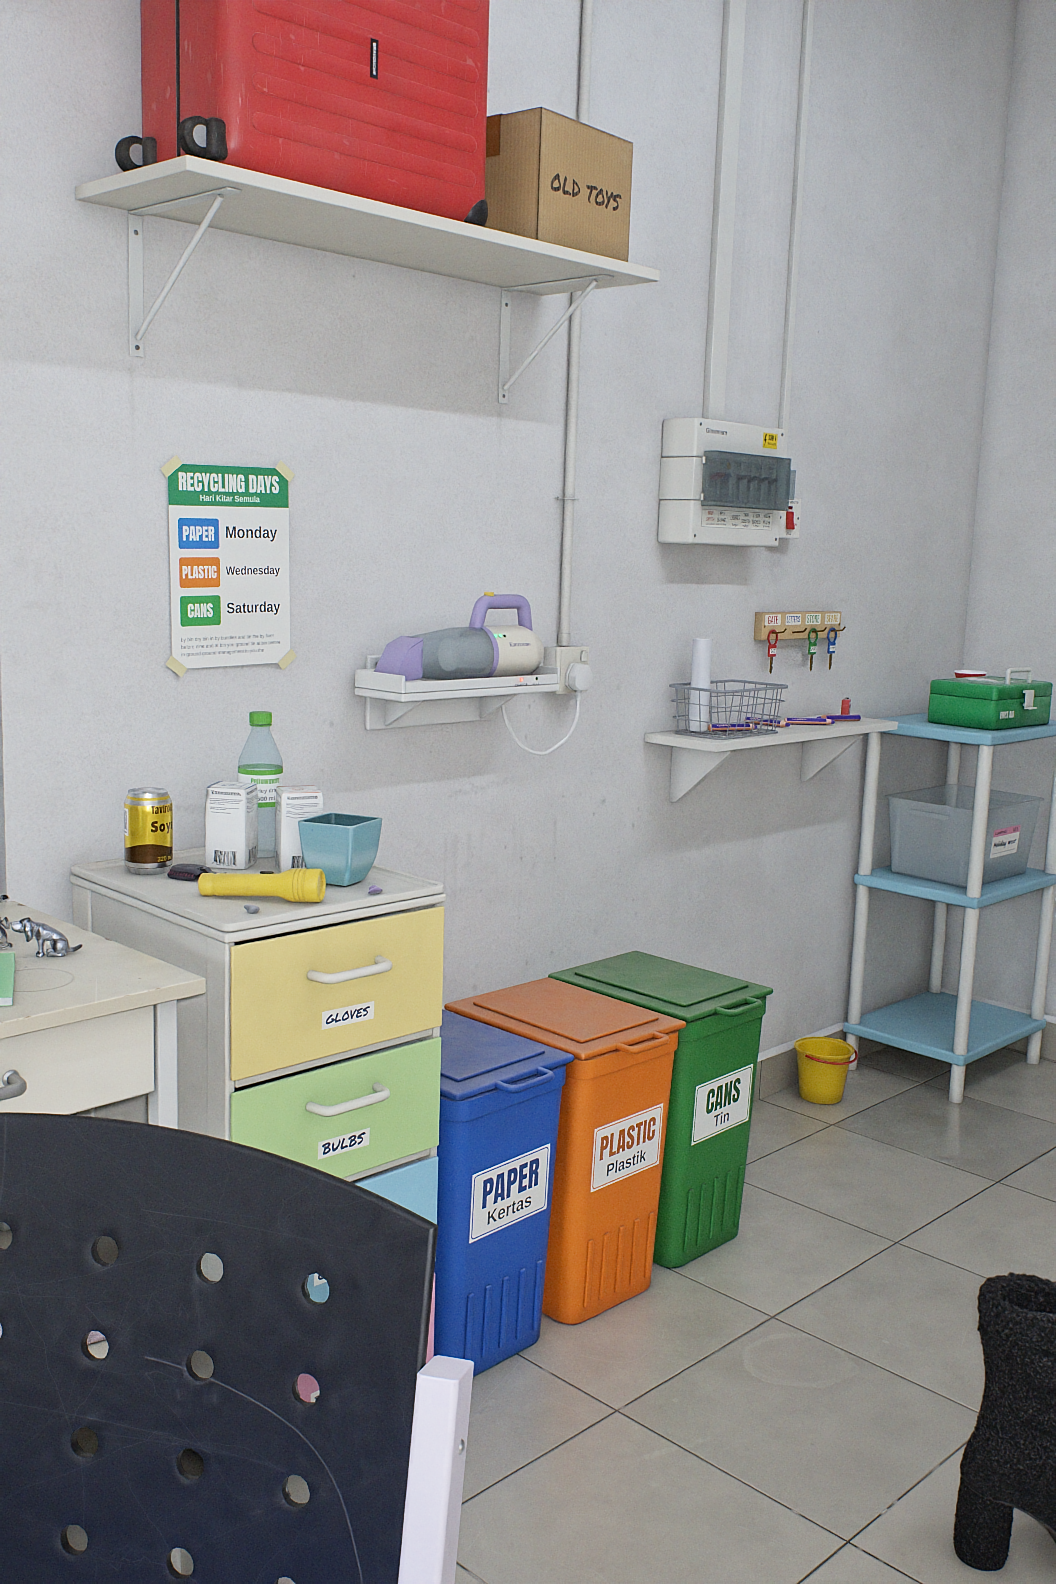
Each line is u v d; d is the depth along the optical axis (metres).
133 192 1.909
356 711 2.435
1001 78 3.608
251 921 1.809
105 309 2.019
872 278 3.332
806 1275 2.626
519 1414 2.178
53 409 1.986
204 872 2.065
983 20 3.513
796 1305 2.520
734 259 2.972
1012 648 3.784
